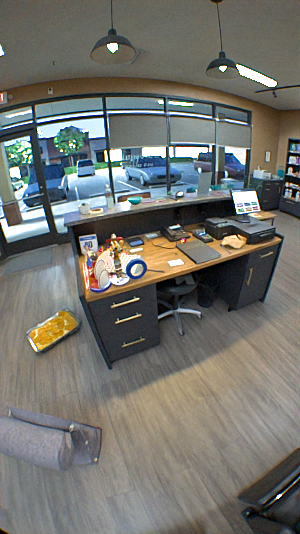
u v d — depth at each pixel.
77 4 0.683
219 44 1.429
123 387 1.242
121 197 3.287
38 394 1.131
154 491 0.625
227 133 3.712
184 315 1.859
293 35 0.908
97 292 1.035
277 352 1.374
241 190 1.533
